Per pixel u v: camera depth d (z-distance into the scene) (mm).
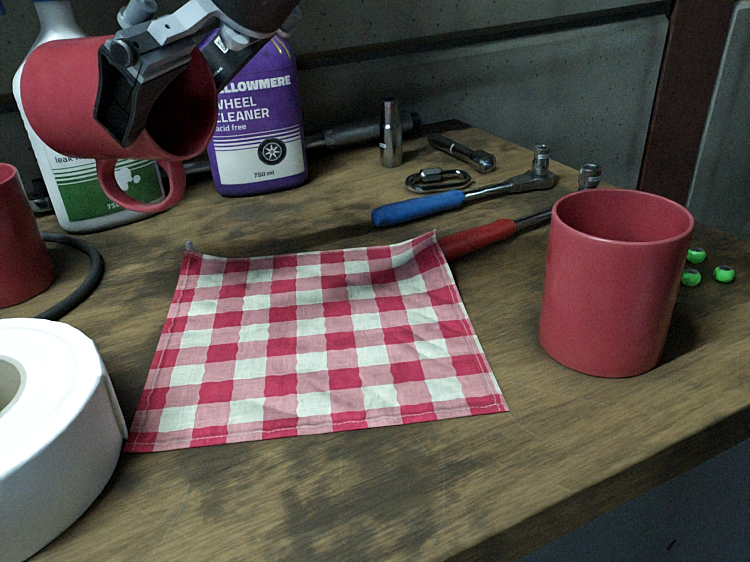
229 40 334
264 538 303
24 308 499
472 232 532
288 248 567
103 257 569
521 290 486
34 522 297
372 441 355
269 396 391
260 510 317
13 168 498
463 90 887
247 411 380
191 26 317
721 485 443
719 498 452
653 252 344
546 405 374
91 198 596
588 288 366
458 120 884
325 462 343
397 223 593
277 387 398
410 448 349
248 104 626
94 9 641
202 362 424
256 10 328
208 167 721
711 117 1161
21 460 284
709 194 1267
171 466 346
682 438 348
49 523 304
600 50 968
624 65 1005
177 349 438
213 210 650
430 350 423
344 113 818
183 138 442
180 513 318
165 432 367
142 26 308
